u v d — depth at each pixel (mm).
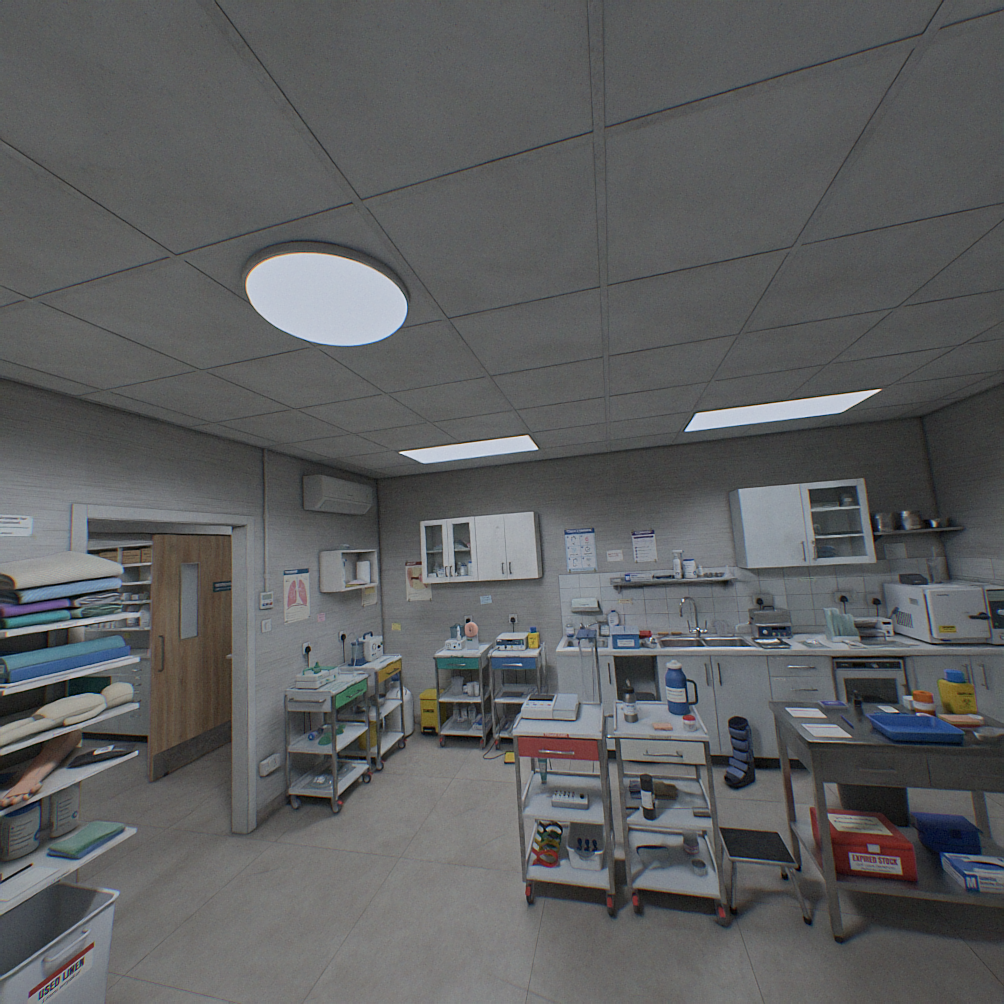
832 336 2045
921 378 2726
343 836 2815
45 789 1600
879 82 884
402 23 735
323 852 2674
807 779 3117
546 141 966
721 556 3993
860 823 2036
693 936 1951
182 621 4097
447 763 3700
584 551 4309
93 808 3351
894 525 3673
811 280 1573
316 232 1189
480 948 1960
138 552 4986
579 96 873
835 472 3815
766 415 3329
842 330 1989
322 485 3697
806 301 1716
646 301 1641
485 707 4439
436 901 2241
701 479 4090
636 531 4201
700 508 4072
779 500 3624
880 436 3751
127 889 2468
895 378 2694
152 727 3747
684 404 2944
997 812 2639
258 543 3220
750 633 3867
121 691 1882
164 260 1254
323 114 876
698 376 2445
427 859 2553
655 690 4026
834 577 3747
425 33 751
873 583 3669
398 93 845
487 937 2013
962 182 1161
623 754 2156
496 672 4439
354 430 3048
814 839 2152
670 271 1466
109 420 2317
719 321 1831
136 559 4985
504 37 764
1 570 1636
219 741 4338
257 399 2361
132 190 1022
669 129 956
